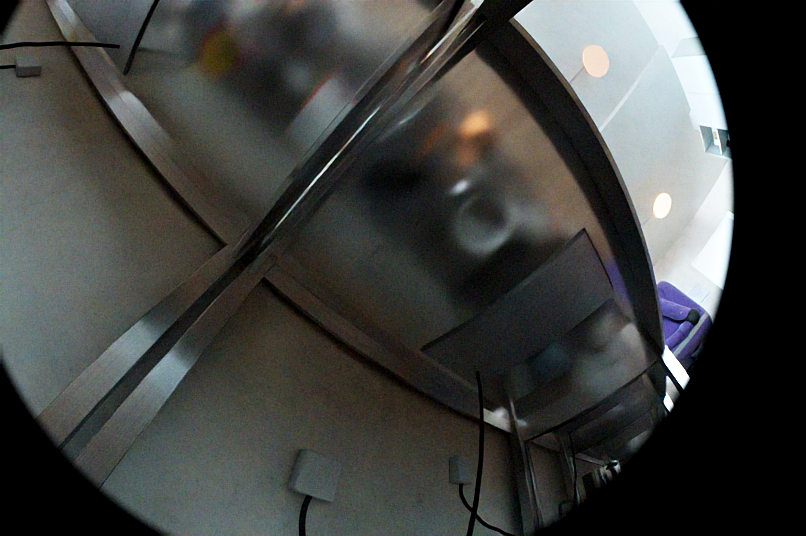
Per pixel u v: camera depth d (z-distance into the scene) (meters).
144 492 0.123
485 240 0.452
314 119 0.443
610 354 0.477
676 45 0.882
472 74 0.366
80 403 0.127
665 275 1.546
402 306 0.537
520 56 0.301
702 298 0.934
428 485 0.356
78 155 0.376
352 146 0.446
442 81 0.380
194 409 0.267
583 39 1.386
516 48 0.292
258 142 0.478
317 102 0.432
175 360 0.256
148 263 0.386
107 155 0.445
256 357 0.414
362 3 0.360
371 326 0.573
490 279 0.475
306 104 0.437
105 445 0.115
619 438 0.656
